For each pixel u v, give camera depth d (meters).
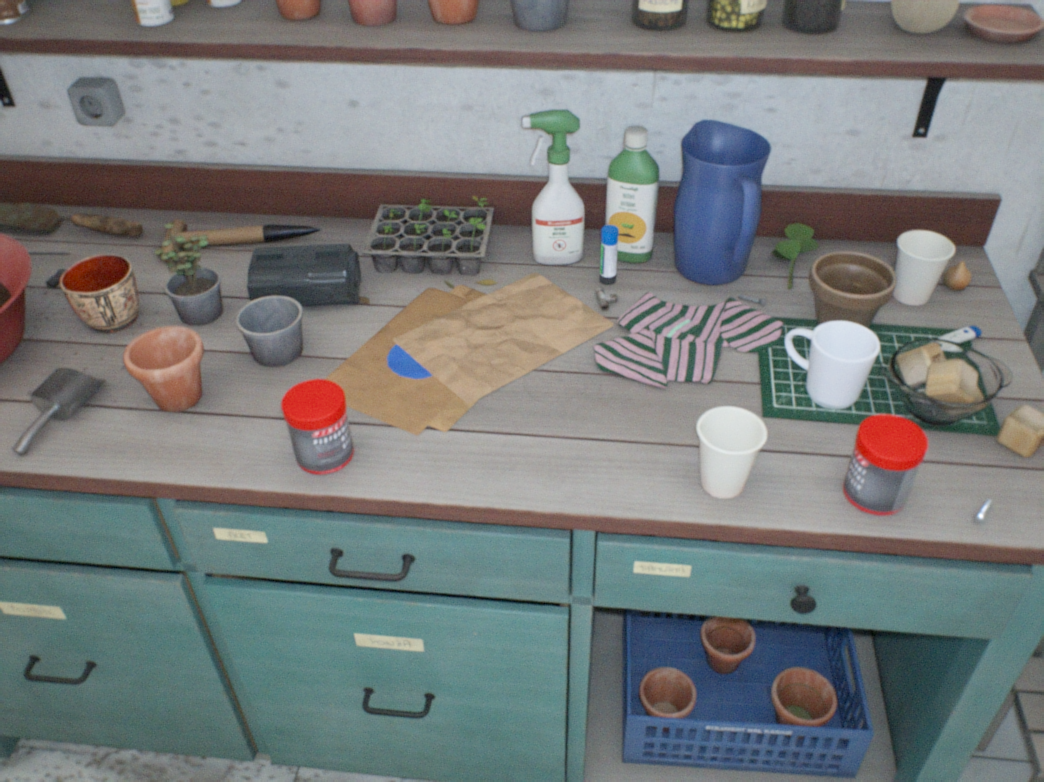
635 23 1.280
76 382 1.318
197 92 1.546
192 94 1.549
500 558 1.217
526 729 1.493
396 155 1.580
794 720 1.613
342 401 1.144
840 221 1.537
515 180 1.557
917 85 1.402
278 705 1.534
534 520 1.146
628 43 1.229
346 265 1.412
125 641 1.458
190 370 1.231
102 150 1.639
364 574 1.214
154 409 1.287
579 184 1.547
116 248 1.589
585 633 1.334
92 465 1.206
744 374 1.314
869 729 1.545
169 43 1.270
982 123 1.428
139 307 1.461
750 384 1.298
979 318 1.398
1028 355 1.332
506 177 1.560
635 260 1.519
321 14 1.330
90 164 1.631
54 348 1.388
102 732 1.670
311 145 1.586
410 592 1.768
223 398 1.298
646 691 1.688
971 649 1.301
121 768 1.804
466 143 1.551
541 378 1.316
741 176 1.335
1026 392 1.274
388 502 1.156
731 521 1.115
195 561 1.299
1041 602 1.175
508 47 1.227
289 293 1.413
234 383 1.321
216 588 1.335
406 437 1.233
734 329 1.378
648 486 1.160
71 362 1.363
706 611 1.240
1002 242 1.554
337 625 1.361
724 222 1.386
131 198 1.668
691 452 1.202
